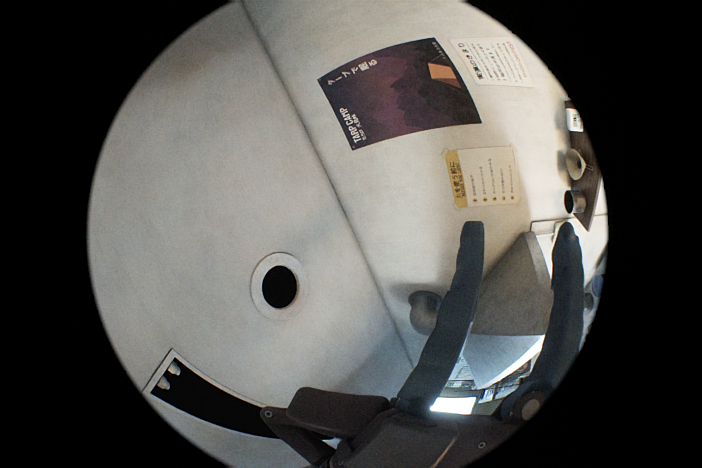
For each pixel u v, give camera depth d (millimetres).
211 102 322
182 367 225
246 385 358
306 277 653
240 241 469
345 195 804
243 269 468
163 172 241
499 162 390
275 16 224
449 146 473
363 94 492
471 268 92
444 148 485
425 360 68
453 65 259
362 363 899
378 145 600
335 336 747
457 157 478
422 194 629
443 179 554
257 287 493
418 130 494
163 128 195
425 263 802
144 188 188
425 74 342
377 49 335
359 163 681
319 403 69
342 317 797
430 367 63
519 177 361
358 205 802
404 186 648
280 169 592
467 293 83
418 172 589
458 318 75
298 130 656
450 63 259
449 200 584
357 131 599
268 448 221
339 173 751
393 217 751
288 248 608
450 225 636
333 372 704
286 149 612
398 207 713
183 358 213
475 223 114
